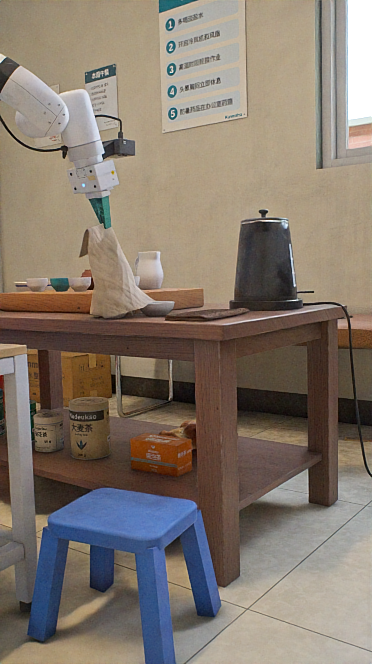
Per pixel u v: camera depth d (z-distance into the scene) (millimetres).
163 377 3031
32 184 3453
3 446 1778
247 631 1083
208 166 2767
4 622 1132
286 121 2528
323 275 2496
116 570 1317
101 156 1319
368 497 1692
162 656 960
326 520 1546
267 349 1376
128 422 2020
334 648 1028
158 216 2957
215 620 1119
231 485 1237
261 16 2549
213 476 1221
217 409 1201
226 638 1064
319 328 1590
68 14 3175
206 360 1205
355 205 2392
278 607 1156
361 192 2374
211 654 1021
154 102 2908
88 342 1418
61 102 1194
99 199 1351
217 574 1238
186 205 2856
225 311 1330
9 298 1740
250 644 1045
